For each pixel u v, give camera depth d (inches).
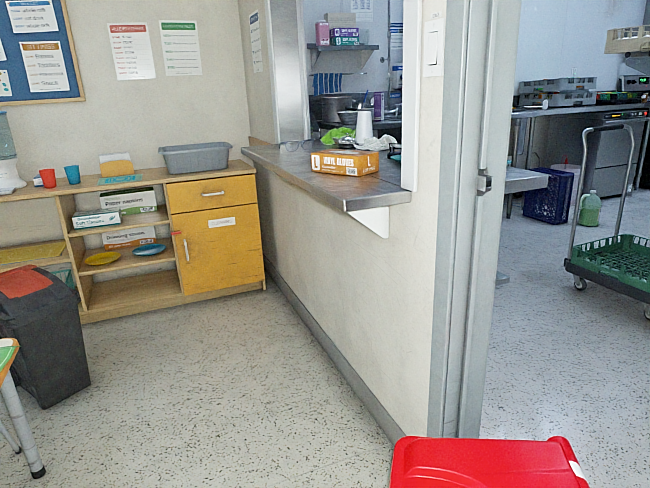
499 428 62.02
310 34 136.56
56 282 69.61
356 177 52.86
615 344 79.88
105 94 97.67
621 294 97.94
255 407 68.51
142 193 100.45
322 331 81.57
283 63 82.88
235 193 97.64
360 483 54.48
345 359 72.81
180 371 78.21
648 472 53.68
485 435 60.92
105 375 77.93
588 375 71.99
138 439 63.02
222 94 106.78
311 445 60.70
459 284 41.73
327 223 70.61
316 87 139.39
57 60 92.01
